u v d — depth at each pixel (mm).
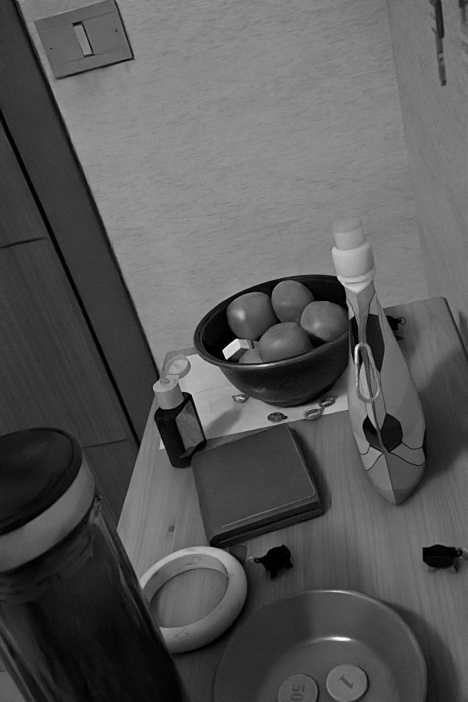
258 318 746
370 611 473
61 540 351
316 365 673
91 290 1301
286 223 1234
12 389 1411
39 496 343
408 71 936
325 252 1255
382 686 452
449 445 621
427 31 709
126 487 1516
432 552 511
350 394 567
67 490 351
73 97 1155
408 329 790
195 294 1308
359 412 553
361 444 586
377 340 533
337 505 594
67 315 1325
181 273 1290
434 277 1108
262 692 468
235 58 1113
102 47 1111
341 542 560
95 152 1194
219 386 791
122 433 1449
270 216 1229
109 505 1542
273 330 671
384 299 1293
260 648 481
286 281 756
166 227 1249
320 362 674
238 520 583
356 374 506
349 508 588
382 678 456
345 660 472
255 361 695
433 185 888
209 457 660
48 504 342
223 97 1141
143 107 1155
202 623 510
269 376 675
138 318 1338
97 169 1207
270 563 543
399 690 444
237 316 745
